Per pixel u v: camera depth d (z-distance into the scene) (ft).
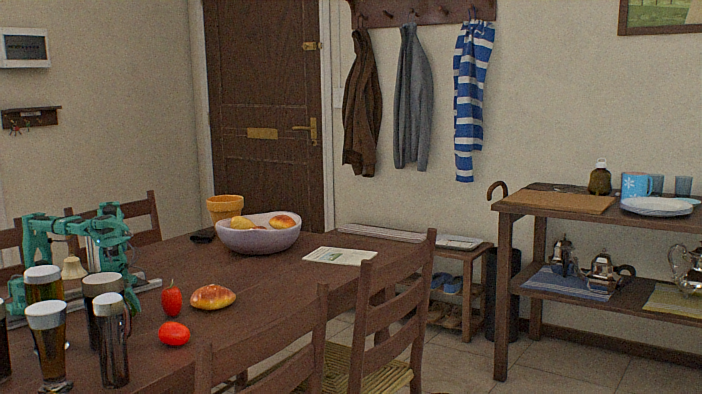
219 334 4.825
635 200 8.091
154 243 7.447
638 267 9.487
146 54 12.986
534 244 10.047
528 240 10.378
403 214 11.635
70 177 11.830
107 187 12.523
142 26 12.837
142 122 13.069
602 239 9.710
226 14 13.165
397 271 5.339
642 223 7.469
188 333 4.617
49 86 11.307
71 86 11.664
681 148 8.878
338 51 11.758
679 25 8.557
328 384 6.049
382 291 6.916
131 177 12.977
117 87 12.486
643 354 9.652
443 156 10.969
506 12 9.907
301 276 6.156
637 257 9.469
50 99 11.348
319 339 4.583
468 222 10.927
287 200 13.149
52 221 4.797
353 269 6.344
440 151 10.983
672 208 7.756
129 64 12.666
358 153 11.541
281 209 13.288
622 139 9.289
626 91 9.142
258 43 12.824
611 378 9.051
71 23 11.537
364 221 12.157
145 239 8.057
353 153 11.537
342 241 7.392
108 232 4.583
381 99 11.390
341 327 11.016
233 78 13.380
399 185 11.572
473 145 10.476
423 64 10.636
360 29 11.030
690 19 8.505
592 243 9.806
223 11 13.197
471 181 10.385
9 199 10.906
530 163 10.125
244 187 13.777
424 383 9.001
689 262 8.329
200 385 3.563
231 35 13.193
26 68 10.926
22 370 4.291
